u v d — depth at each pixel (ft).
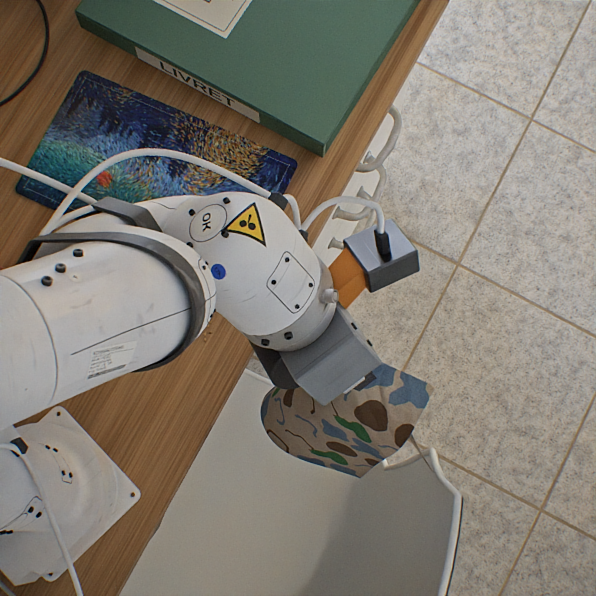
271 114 3.367
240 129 3.487
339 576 4.005
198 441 3.237
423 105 6.159
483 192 6.027
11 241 3.394
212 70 3.406
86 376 1.693
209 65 3.410
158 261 1.809
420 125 6.128
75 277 1.690
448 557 2.987
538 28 6.285
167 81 3.530
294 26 3.444
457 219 5.988
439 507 3.217
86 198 2.090
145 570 4.090
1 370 1.528
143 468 3.217
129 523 3.176
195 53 3.421
